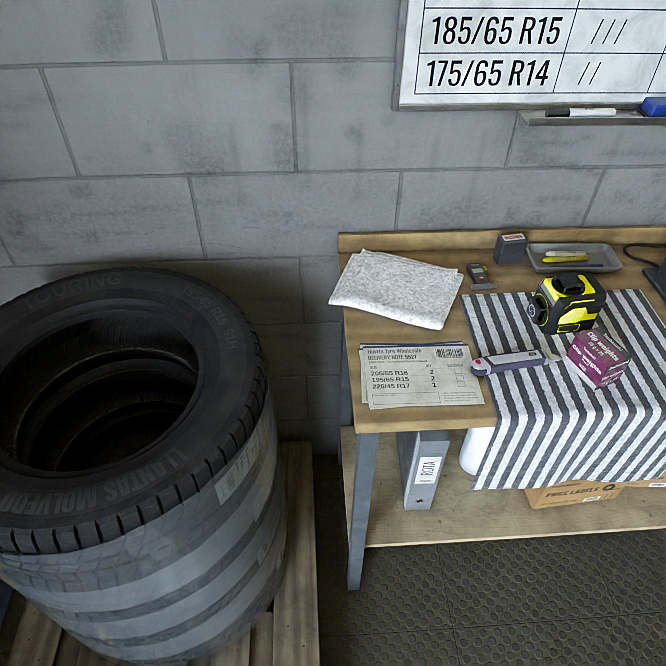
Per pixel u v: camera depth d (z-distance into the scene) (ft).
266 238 4.084
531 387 3.253
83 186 3.673
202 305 3.635
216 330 3.488
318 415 5.792
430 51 3.141
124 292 3.764
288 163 3.649
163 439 2.959
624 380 3.298
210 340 3.460
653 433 3.290
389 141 3.578
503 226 4.138
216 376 3.238
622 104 3.429
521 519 4.975
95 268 4.187
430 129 3.534
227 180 3.712
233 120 3.410
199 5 2.929
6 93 3.194
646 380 3.299
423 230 4.120
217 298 3.680
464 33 3.079
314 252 4.209
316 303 4.603
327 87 3.297
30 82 3.159
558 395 3.212
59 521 2.570
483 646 4.953
